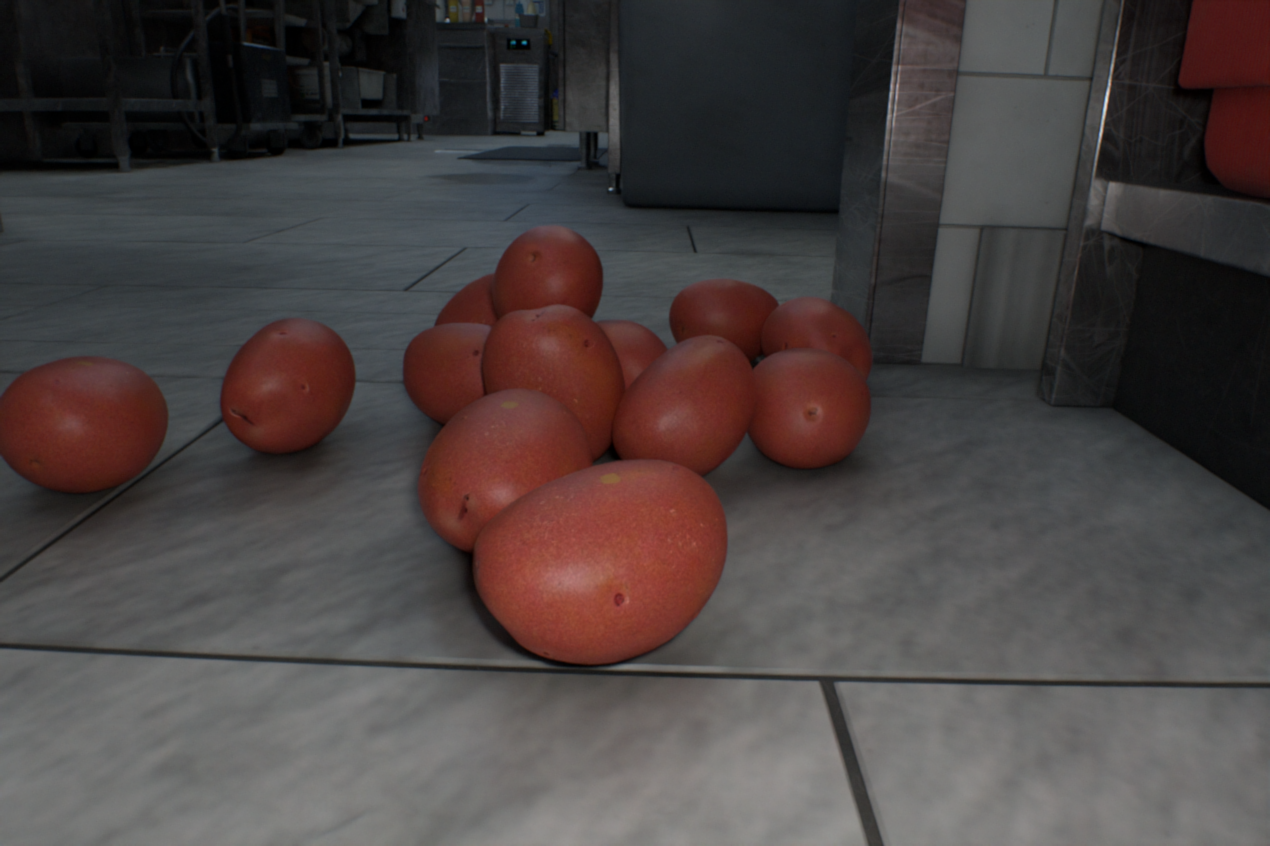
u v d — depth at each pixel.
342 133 4.072
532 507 0.258
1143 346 0.506
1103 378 0.533
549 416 0.332
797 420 0.406
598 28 2.613
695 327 0.572
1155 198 0.445
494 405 0.333
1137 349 0.512
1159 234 0.441
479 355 0.438
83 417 0.347
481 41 6.760
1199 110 0.480
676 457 0.386
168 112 3.000
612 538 0.248
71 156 3.152
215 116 2.863
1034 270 0.599
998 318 0.611
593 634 0.245
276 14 3.402
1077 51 0.557
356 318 0.726
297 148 4.079
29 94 2.832
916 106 0.568
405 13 4.996
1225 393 0.430
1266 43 0.342
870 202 0.611
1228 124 0.381
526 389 0.357
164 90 2.976
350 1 4.492
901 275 0.605
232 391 0.391
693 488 0.273
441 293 0.833
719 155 1.616
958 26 0.551
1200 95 0.477
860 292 0.634
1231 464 0.424
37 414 0.341
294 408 0.401
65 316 0.714
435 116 6.954
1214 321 0.440
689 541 0.258
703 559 0.261
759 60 1.554
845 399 0.410
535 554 0.244
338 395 0.422
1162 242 0.439
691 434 0.383
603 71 2.654
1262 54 0.345
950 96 0.566
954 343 0.624
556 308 0.397
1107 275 0.512
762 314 0.578
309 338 0.413
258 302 0.779
